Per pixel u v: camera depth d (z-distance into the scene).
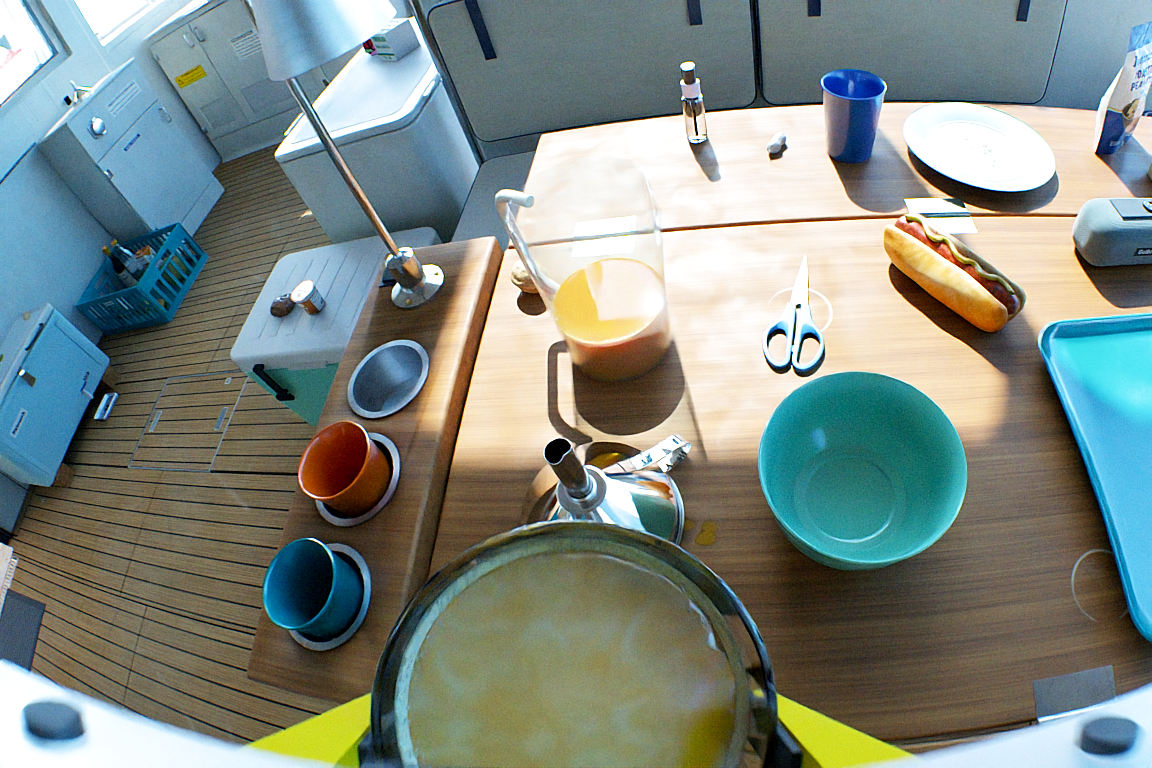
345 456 0.504
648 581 0.114
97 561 1.429
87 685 1.172
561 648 0.106
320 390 1.351
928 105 0.659
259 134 2.825
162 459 1.622
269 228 2.279
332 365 1.246
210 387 1.765
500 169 1.256
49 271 1.872
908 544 0.373
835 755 0.084
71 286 2.007
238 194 2.595
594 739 0.101
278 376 1.302
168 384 1.838
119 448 1.705
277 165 2.662
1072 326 0.444
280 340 1.247
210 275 2.192
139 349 2.027
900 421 0.411
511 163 1.261
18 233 1.675
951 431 0.363
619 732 0.103
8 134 1.525
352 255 1.372
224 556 1.358
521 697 0.102
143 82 2.028
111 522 1.511
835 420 0.437
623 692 0.106
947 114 0.654
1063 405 0.402
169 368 1.888
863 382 0.406
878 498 0.411
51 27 1.628
